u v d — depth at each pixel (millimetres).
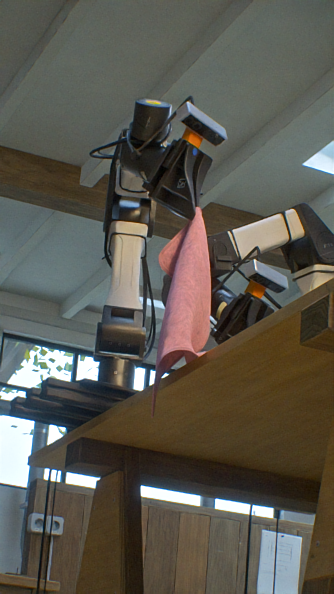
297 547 5665
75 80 5485
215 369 1687
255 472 2198
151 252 7228
